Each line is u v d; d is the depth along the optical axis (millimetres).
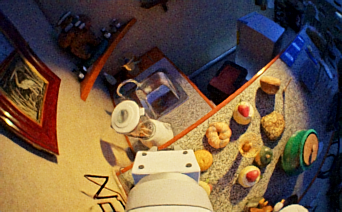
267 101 446
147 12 869
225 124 447
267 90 411
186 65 1628
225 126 439
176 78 958
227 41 1644
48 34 357
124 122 470
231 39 1648
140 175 108
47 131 219
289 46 492
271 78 424
